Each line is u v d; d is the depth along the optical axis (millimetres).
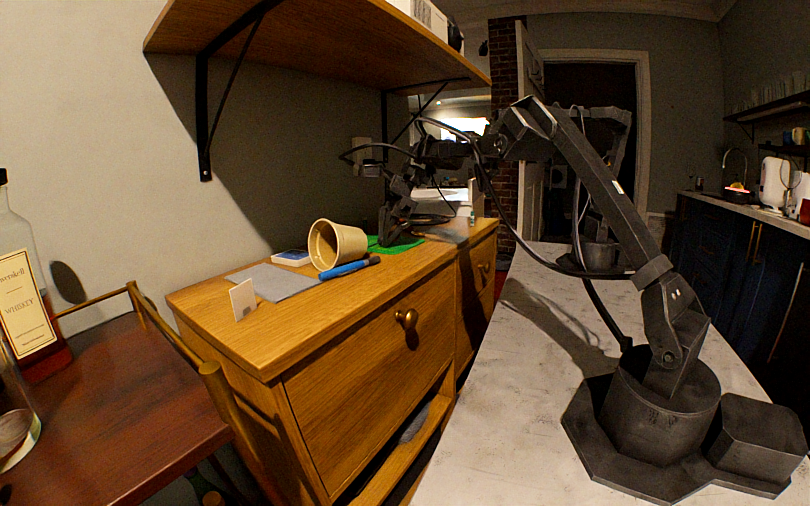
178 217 429
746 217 875
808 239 460
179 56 353
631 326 490
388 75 721
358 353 414
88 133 254
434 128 7042
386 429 507
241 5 274
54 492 71
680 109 1898
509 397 356
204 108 427
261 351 286
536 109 325
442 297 656
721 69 1567
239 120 503
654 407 211
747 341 781
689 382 227
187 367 245
